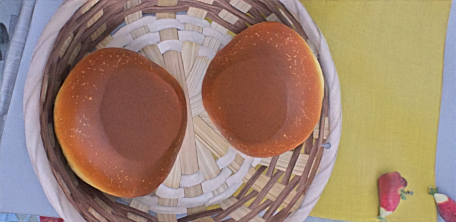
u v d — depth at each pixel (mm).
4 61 968
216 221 275
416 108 383
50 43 193
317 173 257
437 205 378
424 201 381
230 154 299
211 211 287
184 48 290
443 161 395
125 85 219
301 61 239
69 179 217
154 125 231
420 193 379
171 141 239
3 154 244
